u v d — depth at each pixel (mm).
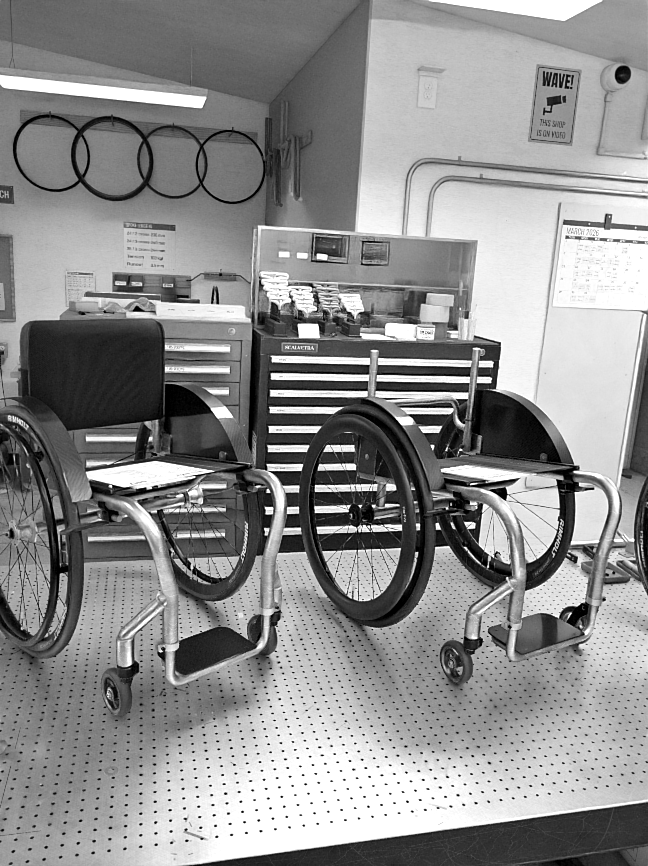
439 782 1404
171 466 1748
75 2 4136
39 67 5389
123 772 1381
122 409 1877
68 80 4286
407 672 1773
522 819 1331
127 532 3147
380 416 1857
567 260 3735
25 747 1434
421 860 1300
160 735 1492
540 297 3767
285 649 1844
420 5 3292
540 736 1560
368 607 1882
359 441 2019
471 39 3379
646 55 3402
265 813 1301
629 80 3510
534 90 3501
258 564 2338
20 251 5654
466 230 3591
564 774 1446
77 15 4375
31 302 5760
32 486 1756
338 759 1452
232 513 3243
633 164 3710
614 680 1791
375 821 1297
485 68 3425
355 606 1933
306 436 3109
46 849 1197
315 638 1906
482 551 2340
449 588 2245
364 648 1871
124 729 1504
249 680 1702
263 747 1474
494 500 1605
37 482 1529
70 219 5681
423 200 3507
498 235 3635
